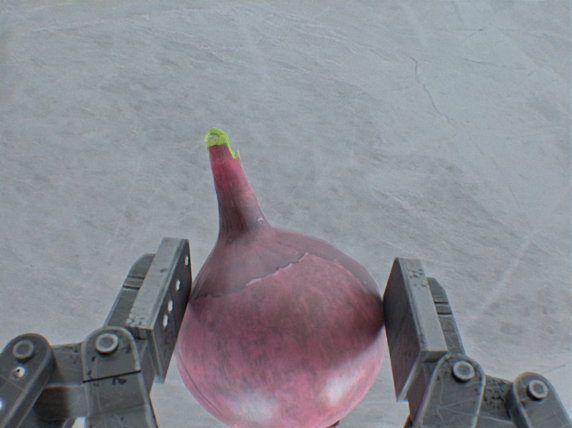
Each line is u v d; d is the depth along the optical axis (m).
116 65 0.276
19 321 0.242
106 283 0.253
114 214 0.260
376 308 0.121
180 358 0.123
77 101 0.269
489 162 0.293
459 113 0.296
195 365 0.116
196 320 0.118
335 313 0.111
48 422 0.082
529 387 0.076
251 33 0.289
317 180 0.277
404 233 0.277
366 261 0.272
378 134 0.286
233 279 0.119
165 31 0.283
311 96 0.286
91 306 0.249
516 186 0.292
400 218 0.278
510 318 0.276
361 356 0.112
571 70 0.320
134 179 0.265
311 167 0.278
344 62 0.293
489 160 0.293
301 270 0.117
